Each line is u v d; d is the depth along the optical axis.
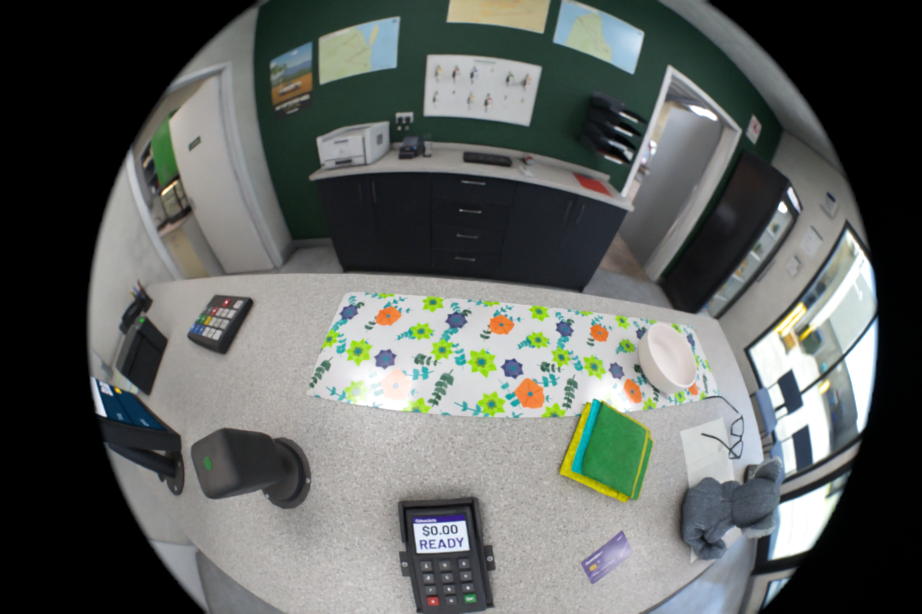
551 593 0.177
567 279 1.817
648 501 0.260
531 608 0.161
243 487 0.112
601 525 0.242
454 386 0.354
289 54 0.429
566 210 1.327
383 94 0.966
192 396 0.224
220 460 0.105
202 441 0.102
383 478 0.260
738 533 0.163
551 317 0.462
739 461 0.282
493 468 0.290
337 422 0.293
